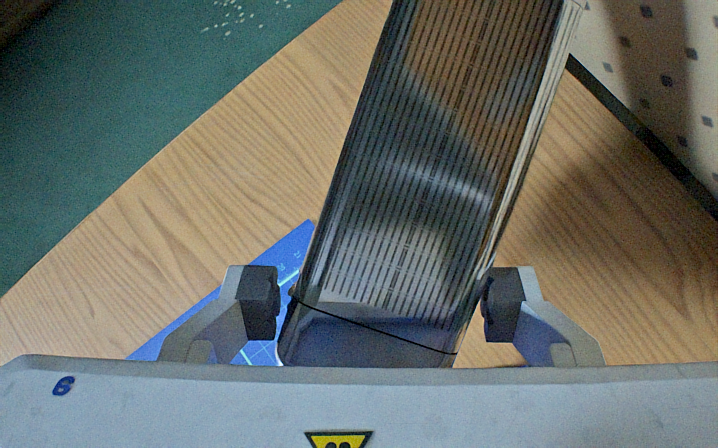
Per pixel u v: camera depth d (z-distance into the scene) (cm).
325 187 28.8
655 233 26.7
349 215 15.7
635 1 21.7
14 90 131.9
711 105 22.1
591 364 13.7
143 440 11.5
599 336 26.1
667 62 22.7
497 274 16.7
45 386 12.6
